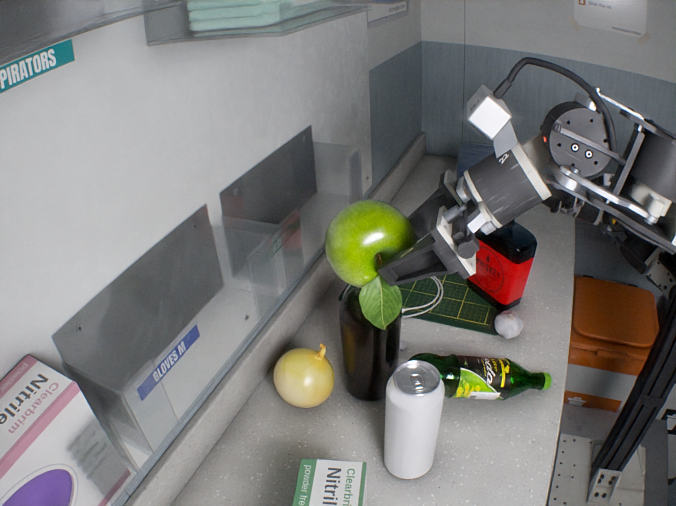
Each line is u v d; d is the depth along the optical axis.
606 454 0.911
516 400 0.710
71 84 0.352
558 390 0.716
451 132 1.430
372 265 0.430
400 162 1.273
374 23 0.945
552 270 0.976
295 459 0.652
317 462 0.507
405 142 1.328
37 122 0.330
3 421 0.293
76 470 0.334
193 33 0.477
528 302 0.898
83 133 0.379
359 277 0.431
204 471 0.635
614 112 1.180
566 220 1.140
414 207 1.217
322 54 0.759
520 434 0.657
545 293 0.916
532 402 0.703
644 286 1.405
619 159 0.350
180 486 0.600
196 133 0.526
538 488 0.577
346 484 0.482
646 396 0.785
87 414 0.344
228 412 0.694
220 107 0.554
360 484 0.481
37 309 0.366
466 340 0.829
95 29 0.357
